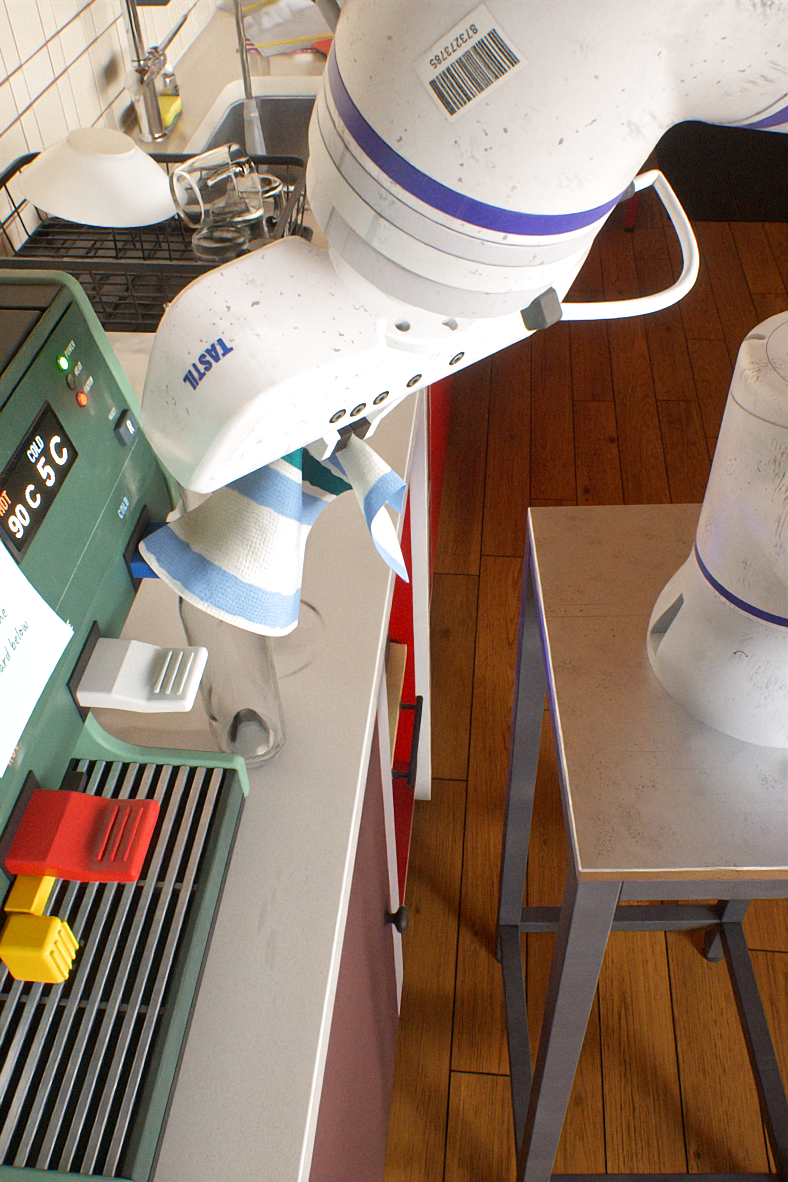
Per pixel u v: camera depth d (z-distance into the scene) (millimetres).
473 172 274
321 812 748
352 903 854
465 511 2450
